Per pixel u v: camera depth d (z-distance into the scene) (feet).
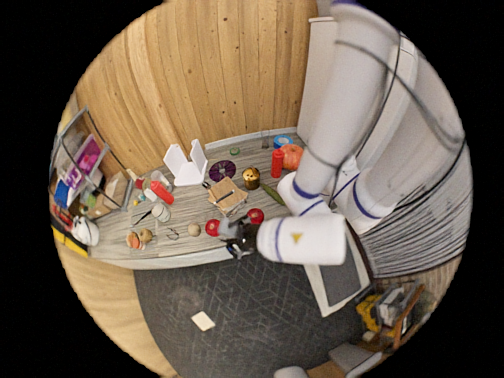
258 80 1.865
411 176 0.394
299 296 3.373
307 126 2.479
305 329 2.560
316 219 0.720
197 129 2.333
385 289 2.321
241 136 2.819
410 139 0.313
